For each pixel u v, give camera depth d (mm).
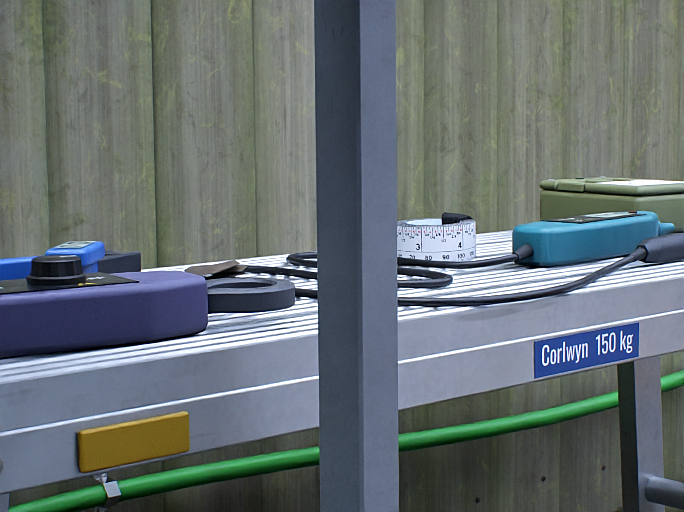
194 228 1226
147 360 680
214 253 1239
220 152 1234
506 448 1514
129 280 718
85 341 697
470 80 1430
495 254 1100
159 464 1213
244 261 1059
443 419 1447
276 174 1281
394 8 655
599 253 1033
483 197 1453
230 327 765
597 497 1616
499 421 1462
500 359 838
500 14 1457
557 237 1001
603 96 1566
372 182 651
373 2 644
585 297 888
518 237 1012
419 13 1370
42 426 641
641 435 1375
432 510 1449
